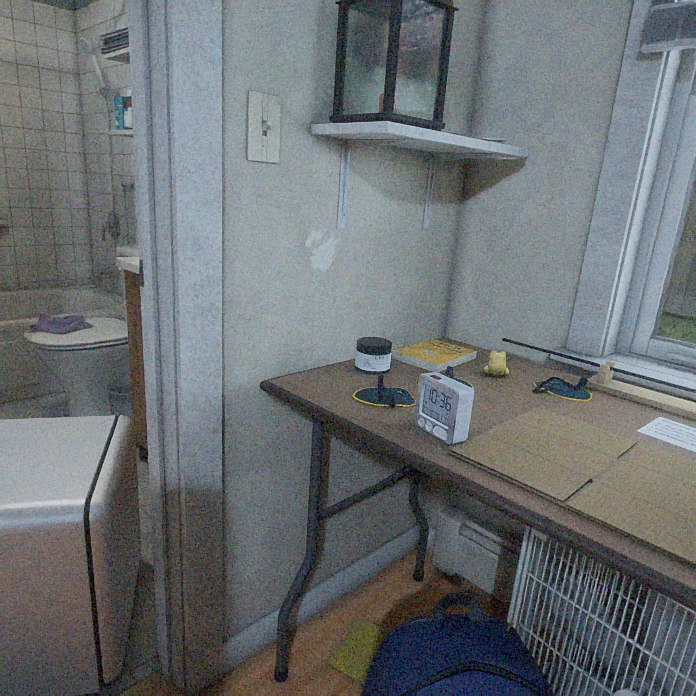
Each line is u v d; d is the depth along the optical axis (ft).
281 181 3.379
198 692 3.977
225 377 3.470
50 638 3.633
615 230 3.852
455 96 4.336
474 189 4.661
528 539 3.477
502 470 2.464
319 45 3.313
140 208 3.160
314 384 3.422
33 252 10.470
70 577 3.531
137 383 6.685
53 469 3.826
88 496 3.575
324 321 3.963
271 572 4.277
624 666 3.202
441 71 3.281
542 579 3.437
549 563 4.637
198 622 3.789
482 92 4.462
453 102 4.338
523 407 3.283
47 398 8.792
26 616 3.540
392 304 4.463
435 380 2.765
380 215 4.086
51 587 3.520
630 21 3.572
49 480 3.689
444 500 5.477
